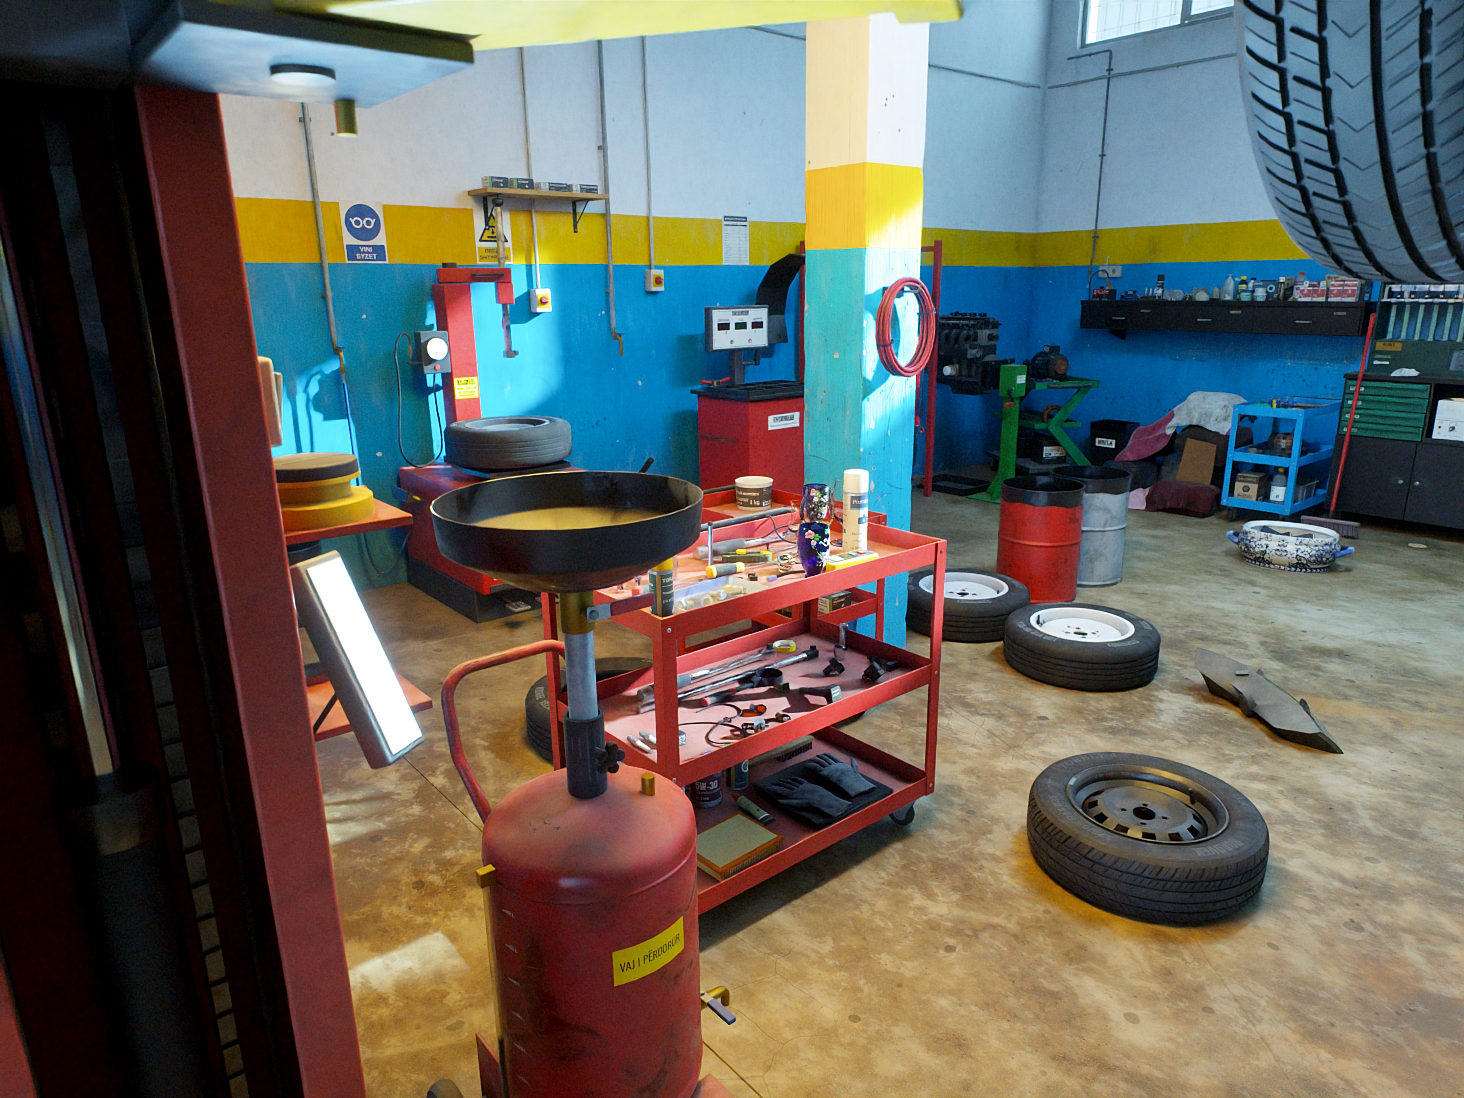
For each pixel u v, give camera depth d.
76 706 0.822
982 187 7.317
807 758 2.823
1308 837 2.602
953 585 4.339
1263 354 6.700
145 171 0.887
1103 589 4.709
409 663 3.885
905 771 2.698
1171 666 3.762
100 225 0.874
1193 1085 1.806
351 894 2.406
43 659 0.906
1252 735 3.186
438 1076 1.847
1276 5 0.641
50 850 0.949
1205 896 2.217
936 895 2.375
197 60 0.592
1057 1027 1.950
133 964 0.877
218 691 1.020
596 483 1.570
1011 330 7.923
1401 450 5.501
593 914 1.380
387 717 0.956
